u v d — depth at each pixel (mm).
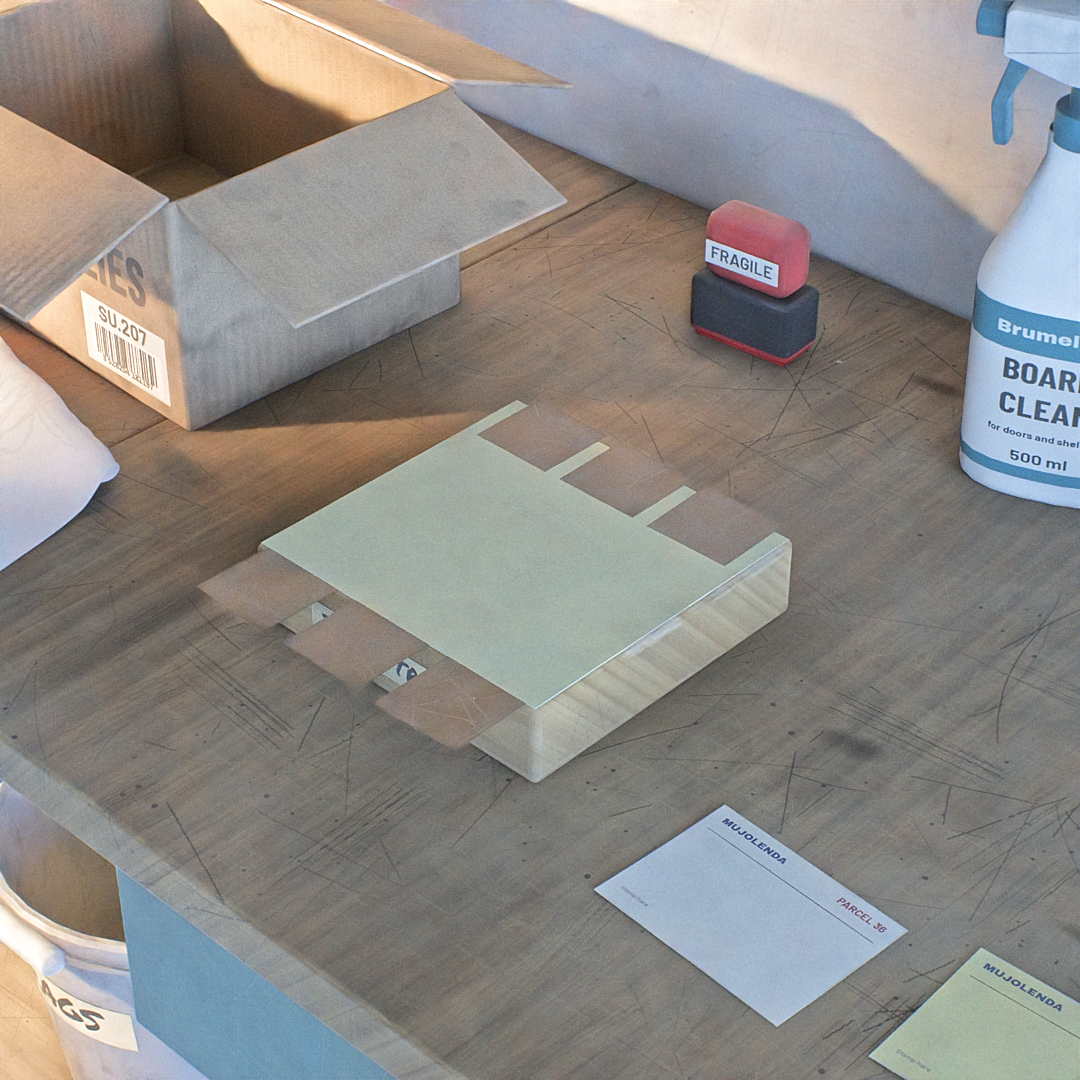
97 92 1443
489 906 982
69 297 1297
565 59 1501
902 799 1034
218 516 1203
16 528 1194
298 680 1099
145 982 1104
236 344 1260
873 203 1376
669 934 968
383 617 1070
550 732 1032
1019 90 1273
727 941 965
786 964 955
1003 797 1035
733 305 1314
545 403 1210
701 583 1090
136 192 1195
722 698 1089
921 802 1032
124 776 1047
